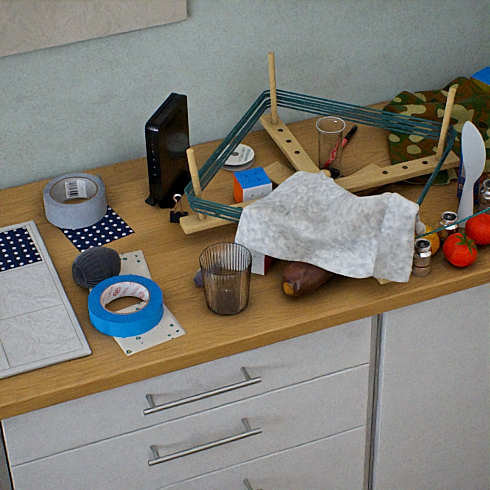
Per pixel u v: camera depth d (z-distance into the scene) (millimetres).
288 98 2461
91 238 2282
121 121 2449
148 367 2033
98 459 2156
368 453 2444
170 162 2324
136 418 2134
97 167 2489
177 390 2132
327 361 2227
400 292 2155
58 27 2269
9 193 2393
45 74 2331
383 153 2475
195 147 2501
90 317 2102
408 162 2369
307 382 2239
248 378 2136
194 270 2209
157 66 2408
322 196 2172
